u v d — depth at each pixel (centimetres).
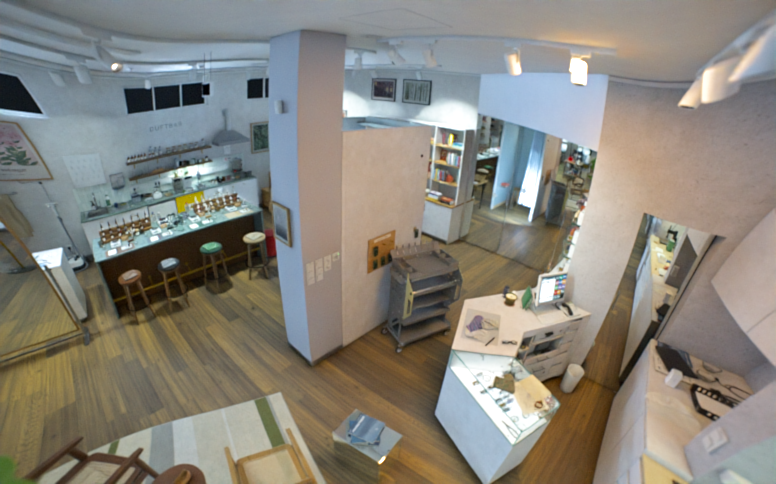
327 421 278.6
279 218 286.7
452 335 401.5
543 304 285.3
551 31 137.5
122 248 350.4
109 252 338.6
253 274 496.1
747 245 181.7
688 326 223.9
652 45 122.7
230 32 189.2
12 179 389.3
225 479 207.9
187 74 518.5
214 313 401.4
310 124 243.0
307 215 272.1
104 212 474.0
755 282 160.5
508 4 110.0
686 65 149.5
